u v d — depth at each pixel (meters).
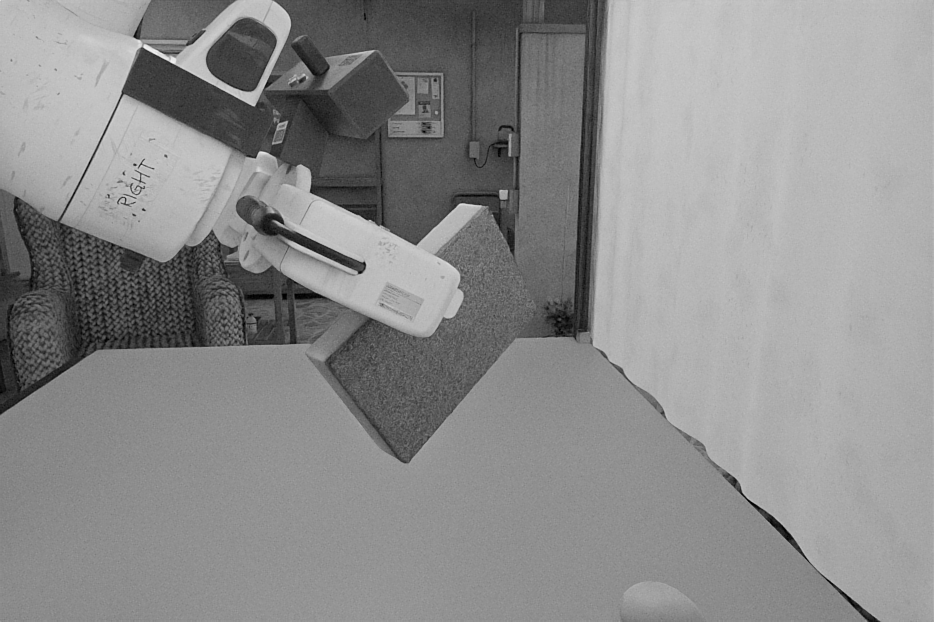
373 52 0.278
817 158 0.727
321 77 0.302
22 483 0.910
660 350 1.196
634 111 1.279
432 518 0.826
